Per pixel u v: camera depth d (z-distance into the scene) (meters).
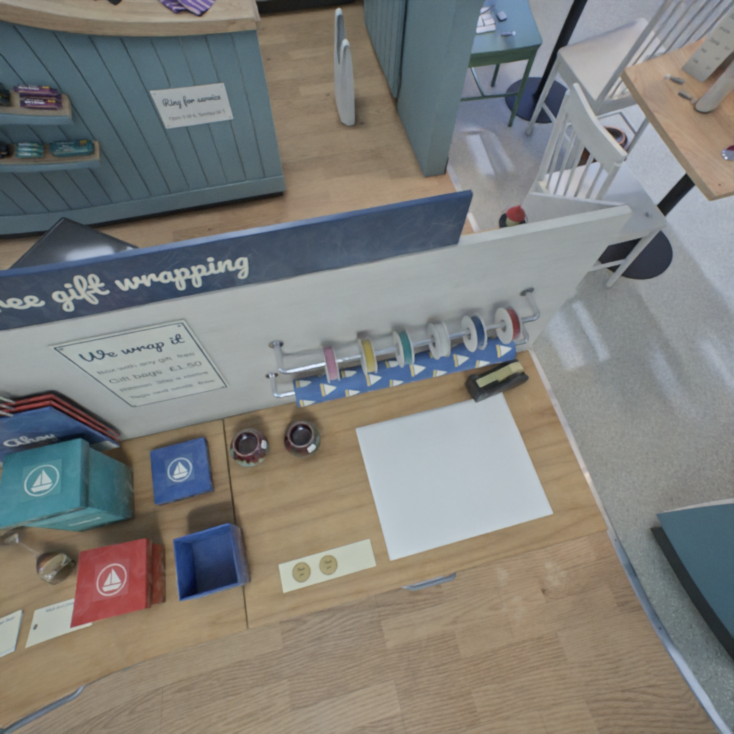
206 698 1.595
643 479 1.925
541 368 2.134
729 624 1.621
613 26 3.186
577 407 2.057
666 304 2.292
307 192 2.580
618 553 1.801
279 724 1.567
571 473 1.030
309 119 2.833
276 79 2.989
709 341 2.206
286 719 1.572
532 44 2.409
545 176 2.027
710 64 1.789
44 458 0.807
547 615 1.709
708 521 1.550
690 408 2.061
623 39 2.394
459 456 1.043
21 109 1.777
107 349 0.704
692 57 1.819
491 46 2.406
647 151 2.737
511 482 1.020
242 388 0.957
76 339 0.668
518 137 2.787
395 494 1.005
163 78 1.831
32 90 1.772
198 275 0.613
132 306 0.638
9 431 0.782
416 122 2.572
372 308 0.791
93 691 1.612
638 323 2.244
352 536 0.969
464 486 1.014
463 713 1.585
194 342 0.746
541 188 2.001
